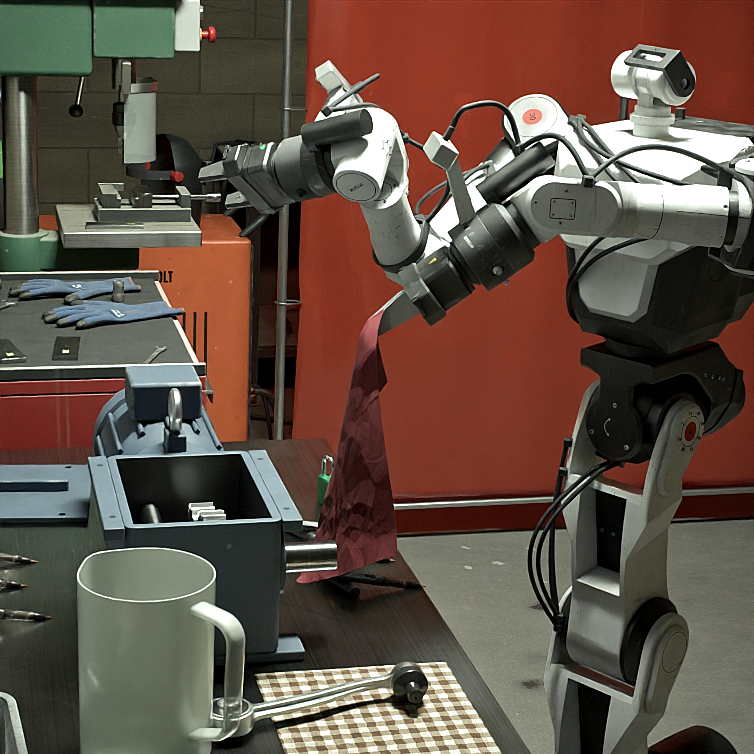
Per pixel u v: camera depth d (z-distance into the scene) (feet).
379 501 6.445
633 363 7.976
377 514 6.453
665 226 6.462
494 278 6.511
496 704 5.871
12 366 8.745
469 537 15.417
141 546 5.852
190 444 6.769
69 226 11.663
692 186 6.498
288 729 5.627
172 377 6.993
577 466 8.404
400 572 6.976
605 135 7.833
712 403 8.386
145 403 6.909
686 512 16.275
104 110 19.748
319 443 8.556
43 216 15.691
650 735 11.890
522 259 6.499
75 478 7.838
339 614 6.547
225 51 19.885
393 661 6.167
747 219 6.440
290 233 20.689
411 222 7.712
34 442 8.673
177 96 19.901
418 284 6.452
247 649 6.055
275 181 7.554
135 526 5.836
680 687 12.637
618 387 8.068
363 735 5.608
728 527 15.928
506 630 13.495
